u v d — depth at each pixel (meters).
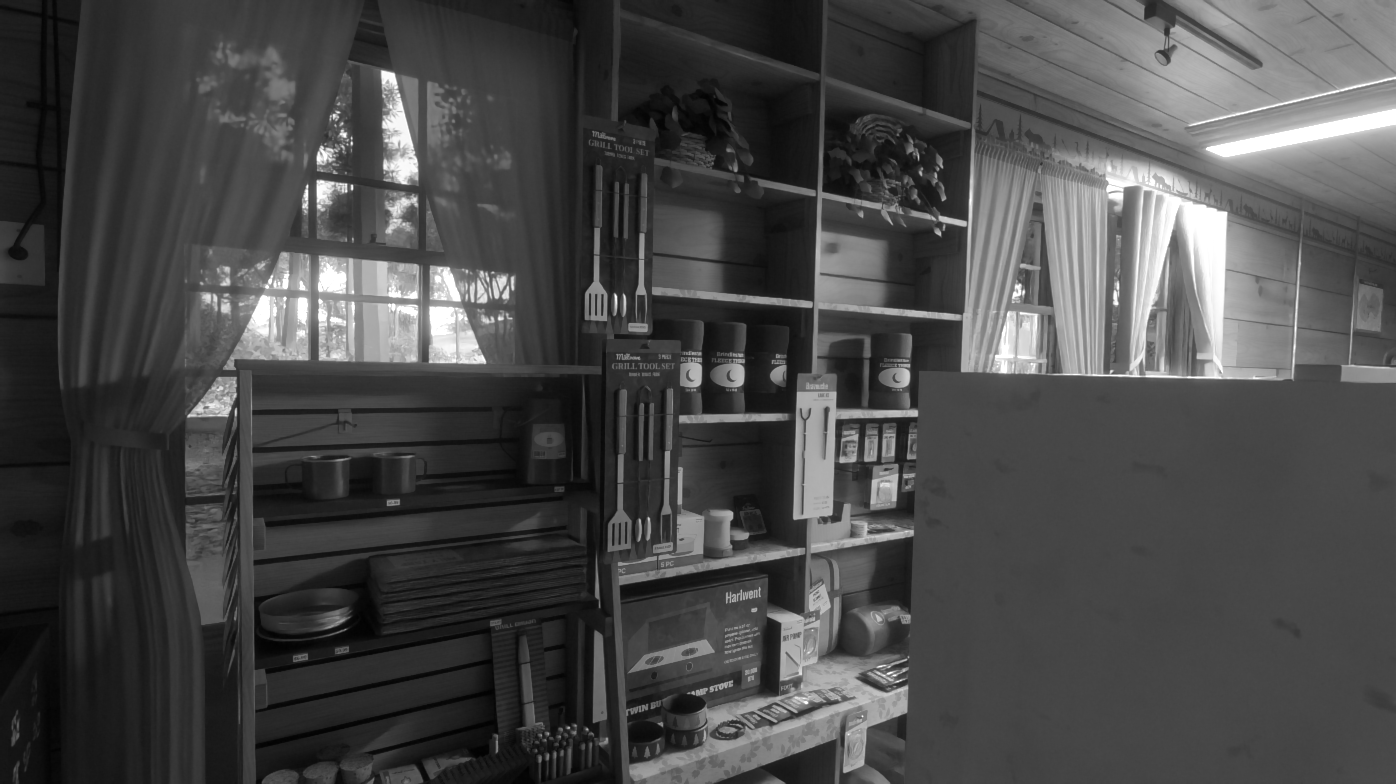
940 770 1.032
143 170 1.396
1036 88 3.058
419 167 1.677
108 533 1.401
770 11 2.272
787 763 2.247
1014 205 2.888
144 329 1.408
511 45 1.778
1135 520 0.811
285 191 1.523
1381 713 0.635
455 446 1.688
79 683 1.384
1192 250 3.706
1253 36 2.567
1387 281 5.860
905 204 2.565
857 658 2.382
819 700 2.033
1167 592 0.780
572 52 1.867
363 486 1.582
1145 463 0.802
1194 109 3.286
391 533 1.619
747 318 2.282
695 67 2.042
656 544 1.690
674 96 2.008
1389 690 0.631
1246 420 0.721
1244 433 0.722
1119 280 3.398
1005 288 2.867
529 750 1.698
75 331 1.354
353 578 1.580
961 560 1.002
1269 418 0.704
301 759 1.542
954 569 1.011
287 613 1.486
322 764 1.482
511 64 1.779
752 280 2.286
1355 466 0.652
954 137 2.538
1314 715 0.678
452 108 1.713
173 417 1.436
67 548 1.364
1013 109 3.008
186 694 1.468
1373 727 0.640
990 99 2.921
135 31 1.383
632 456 1.638
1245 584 0.722
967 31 2.515
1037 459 0.906
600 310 1.728
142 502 1.421
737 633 2.055
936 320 2.547
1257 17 2.431
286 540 1.506
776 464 2.285
